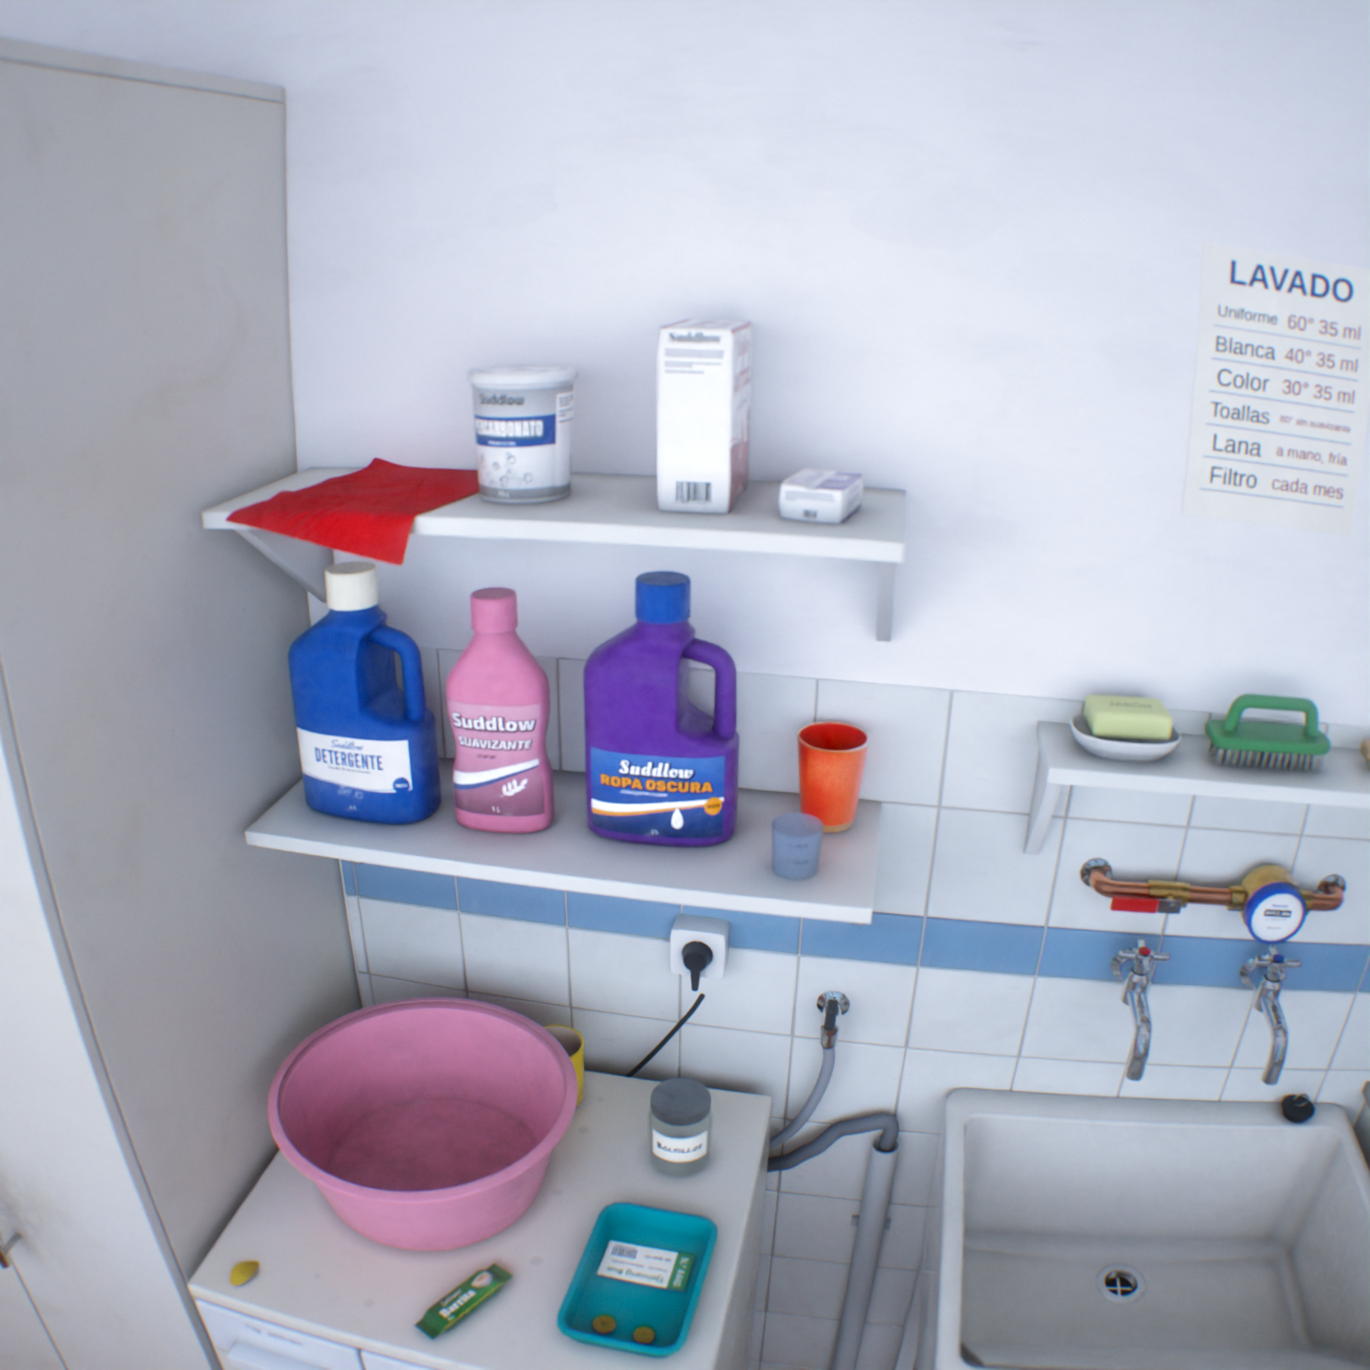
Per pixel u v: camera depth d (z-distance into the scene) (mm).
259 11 1110
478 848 1212
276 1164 1299
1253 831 1238
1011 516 1174
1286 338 1034
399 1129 1372
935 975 1394
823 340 1146
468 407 1250
